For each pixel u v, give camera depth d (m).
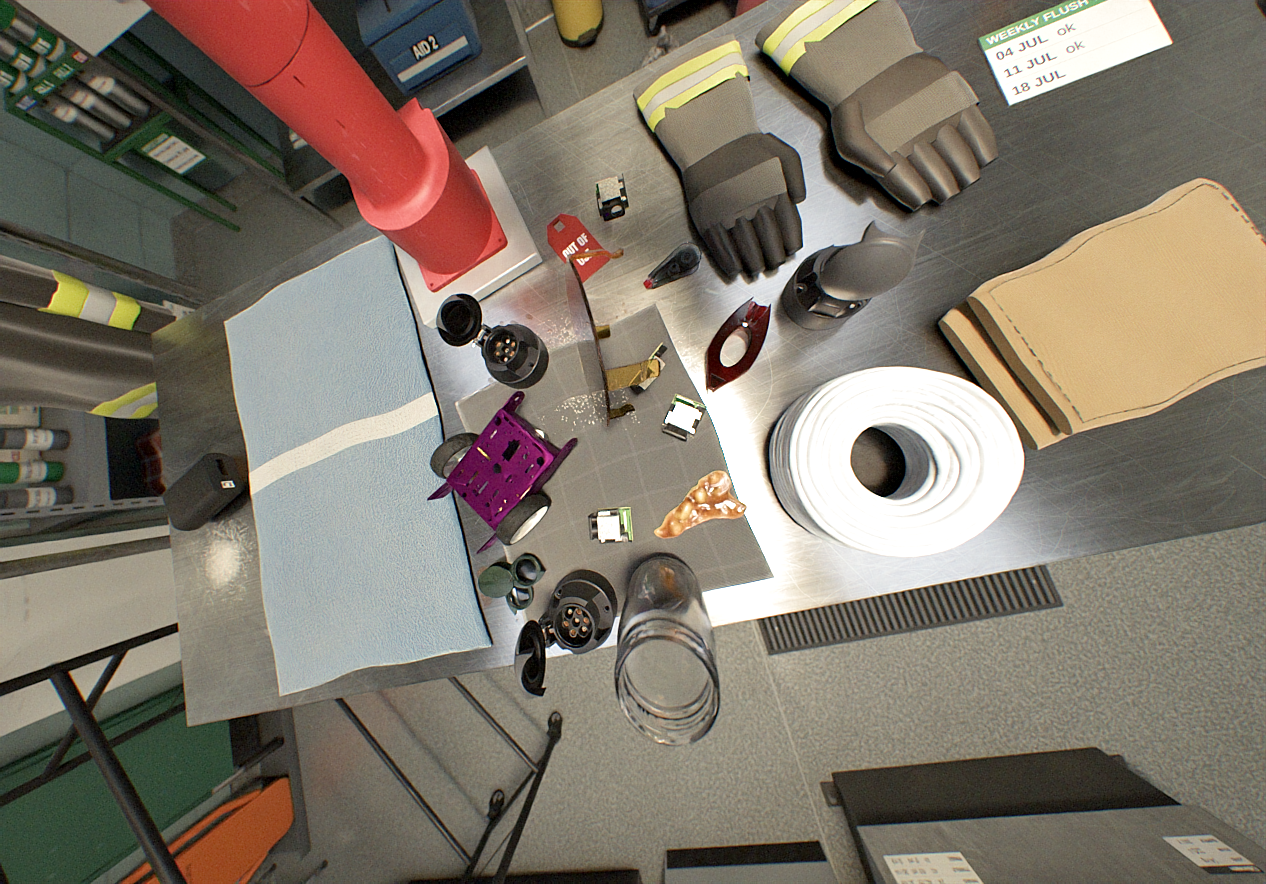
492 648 0.331
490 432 0.297
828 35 0.282
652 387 0.313
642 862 1.086
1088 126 0.254
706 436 0.299
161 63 1.230
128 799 0.546
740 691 1.060
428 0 1.052
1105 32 0.254
